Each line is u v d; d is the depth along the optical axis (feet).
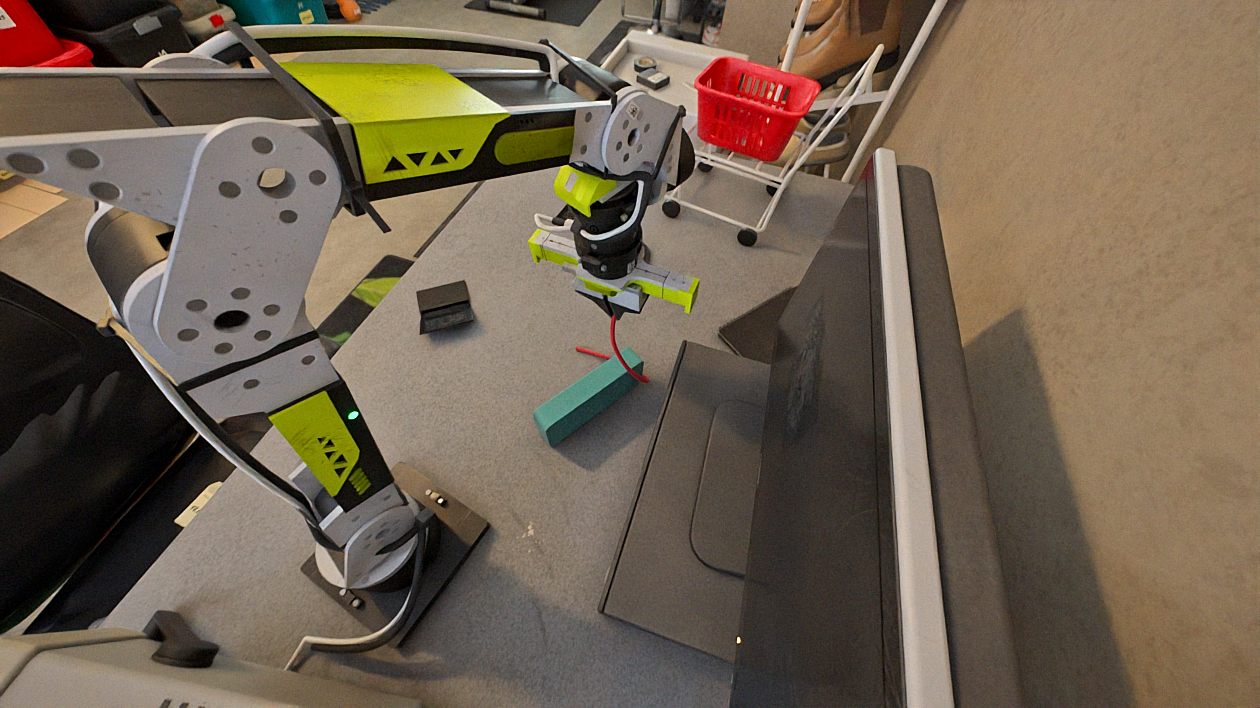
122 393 2.351
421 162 0.639
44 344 2.098
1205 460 0.775
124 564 2.311
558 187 1.113
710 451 1.590
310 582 1.516
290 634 1.431
